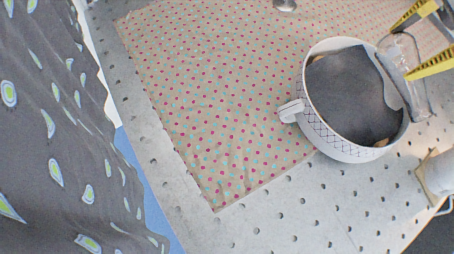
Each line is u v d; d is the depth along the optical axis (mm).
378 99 454
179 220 451
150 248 301
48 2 290
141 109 534
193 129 518
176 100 542
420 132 521
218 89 552
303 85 439
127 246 228
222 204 463
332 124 428
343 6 671
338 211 456
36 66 218
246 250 431
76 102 343
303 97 442
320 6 664
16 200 121
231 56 586
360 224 444
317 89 466
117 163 379
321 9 659
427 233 1150
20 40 191
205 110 534
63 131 214
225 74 567
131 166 459
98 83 494
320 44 486
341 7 668
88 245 155
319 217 453
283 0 637
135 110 534
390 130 441
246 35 611
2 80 128
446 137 514
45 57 256
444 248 1097
